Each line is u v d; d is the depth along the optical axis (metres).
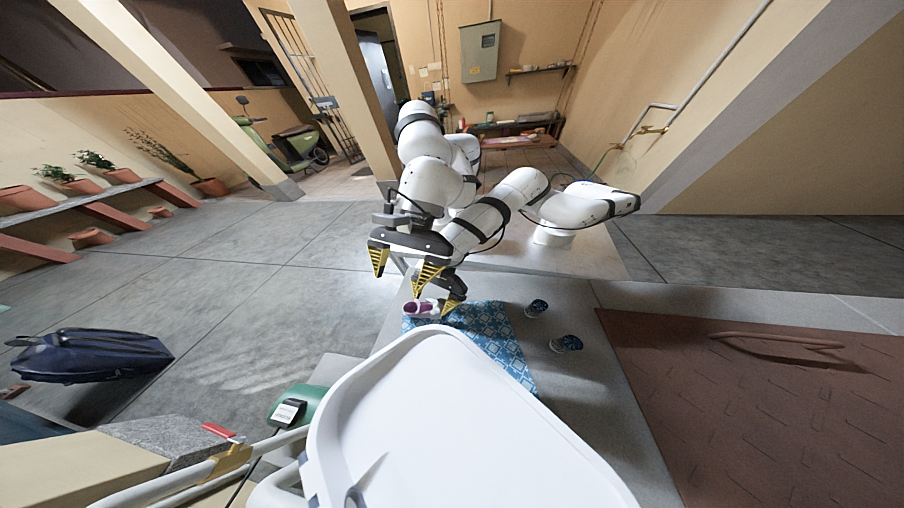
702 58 0.991
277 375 0.850
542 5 2.098
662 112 1.197
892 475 0.236
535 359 0.378
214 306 1.202
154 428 0.649
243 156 1.905
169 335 1.072
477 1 2.138
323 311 1.087
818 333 0.357
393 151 1.764
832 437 0.263
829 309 0.391
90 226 2.066
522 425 0.189
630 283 0.485
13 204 1.626
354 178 2.853
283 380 0.832
